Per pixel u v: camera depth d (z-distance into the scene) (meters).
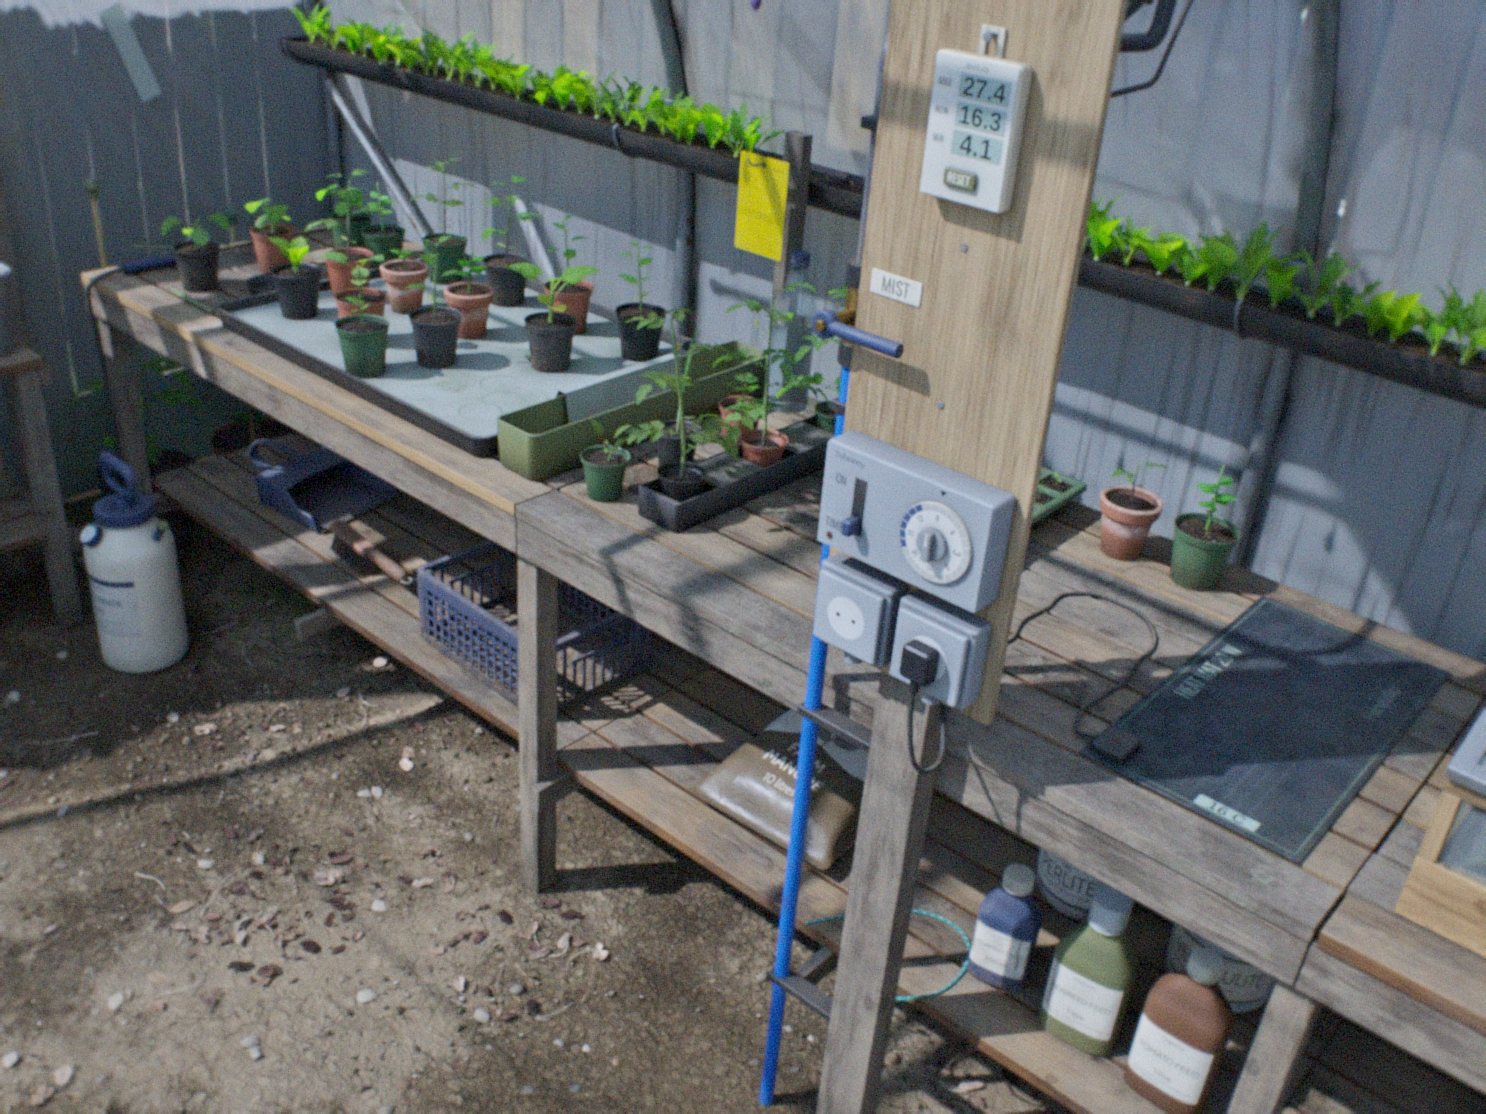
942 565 1.370
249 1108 1.943
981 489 1.344
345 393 2.319
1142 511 1.956
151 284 2.755
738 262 2.916
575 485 2.074
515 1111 1.973
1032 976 1.923
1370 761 1.582
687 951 2.283
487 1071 2.035
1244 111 1.872
